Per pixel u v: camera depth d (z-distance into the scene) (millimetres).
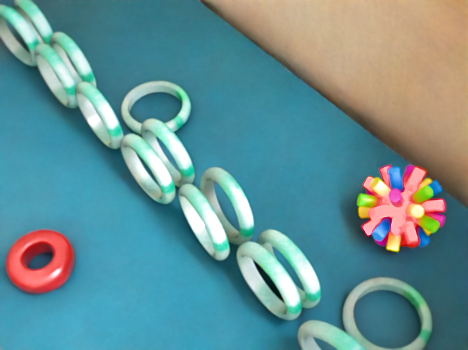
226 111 689
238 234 581
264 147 659
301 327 490
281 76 717
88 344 540
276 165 645
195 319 551
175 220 610
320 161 647
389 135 699
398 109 663
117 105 697
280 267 498
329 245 590
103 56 743
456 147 625
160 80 718
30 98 706
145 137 619
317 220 606
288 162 647
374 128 713
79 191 632
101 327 548
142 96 704
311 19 694
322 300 558
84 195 629
